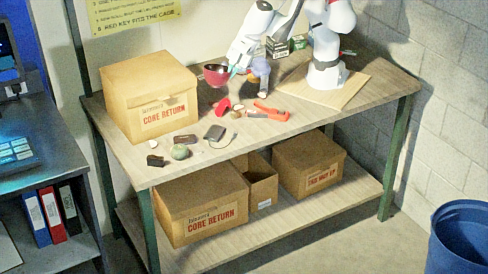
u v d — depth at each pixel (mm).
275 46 2801
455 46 2557
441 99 2735
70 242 2489
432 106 2797
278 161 3057
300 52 2904
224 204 2755
